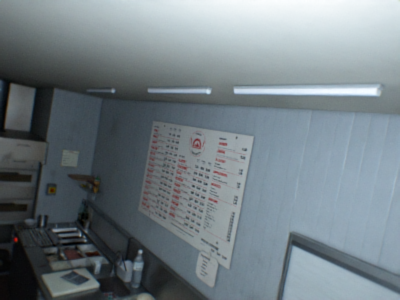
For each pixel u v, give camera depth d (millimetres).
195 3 561
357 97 1135
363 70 789
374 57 679
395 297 1264
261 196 1862
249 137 1969
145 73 1440
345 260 1416
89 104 3912
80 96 3829
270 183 1821
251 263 1869
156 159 2815
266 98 1550
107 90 2471
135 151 3171
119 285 2744
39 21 867
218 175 2156
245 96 1610
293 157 1718
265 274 1783
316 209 1582
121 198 3308
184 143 2505
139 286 2691
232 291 1965
